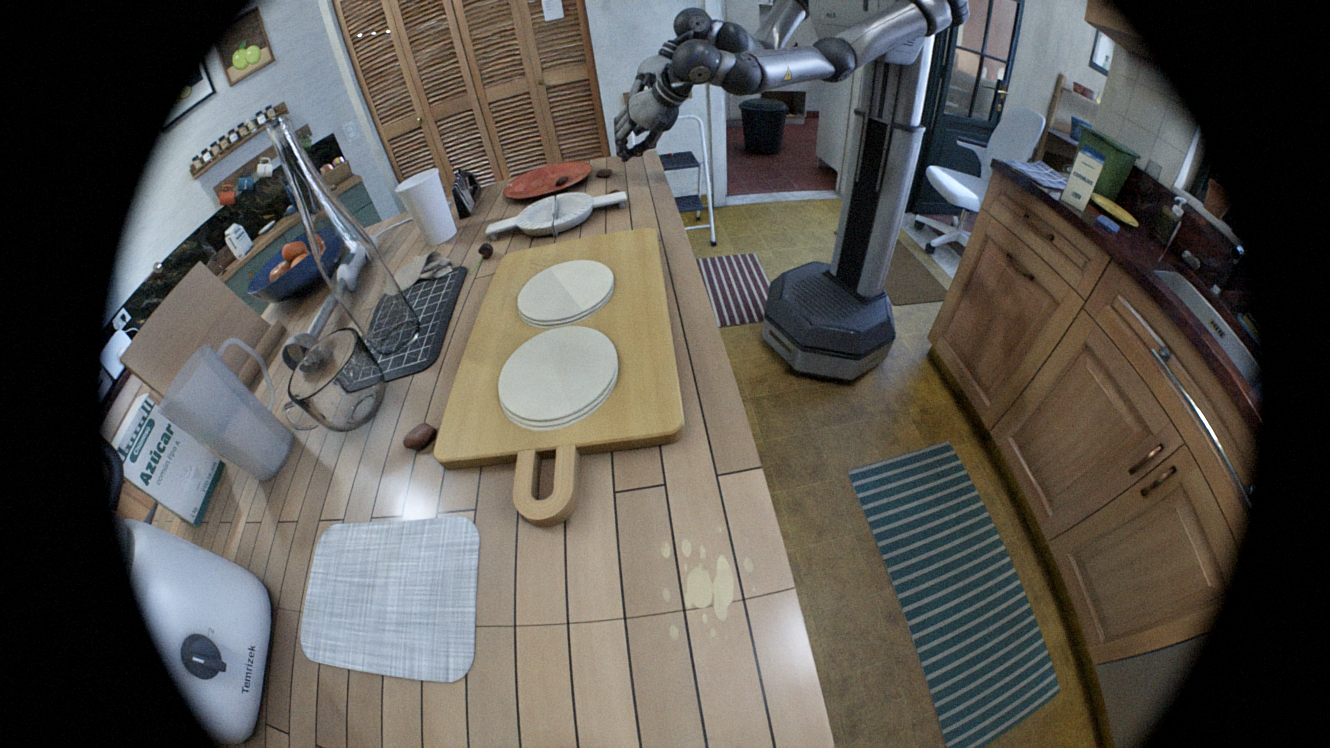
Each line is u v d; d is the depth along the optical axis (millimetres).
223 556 260
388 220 810
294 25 893
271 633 216
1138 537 549
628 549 279
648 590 259
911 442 1300
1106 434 673
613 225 595
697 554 273
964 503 1121
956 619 895
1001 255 981
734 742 189
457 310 491
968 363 1254
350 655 216
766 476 1278
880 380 1490
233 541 274
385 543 283
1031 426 969
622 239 530
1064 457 831
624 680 220
